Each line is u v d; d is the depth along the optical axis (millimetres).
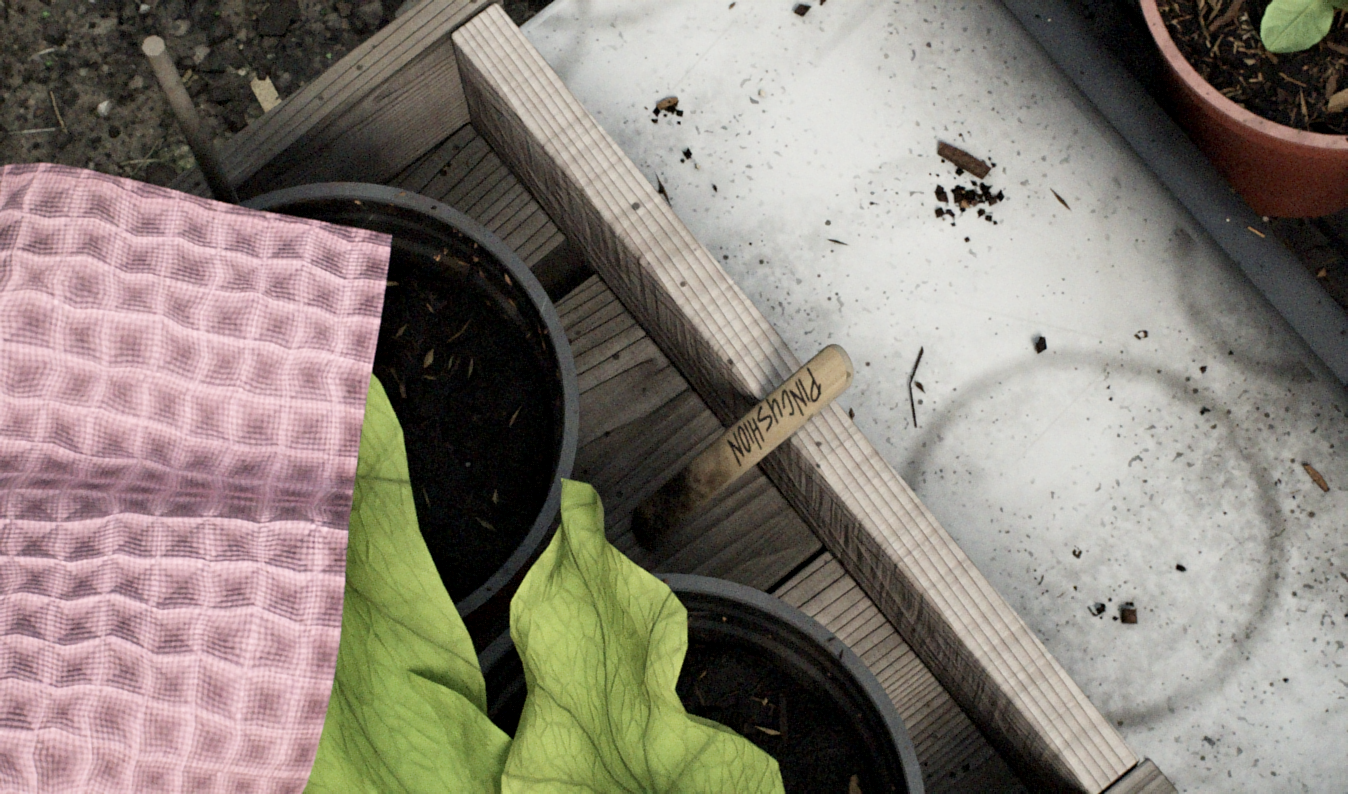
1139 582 734
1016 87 771
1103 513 739
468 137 749
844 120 770
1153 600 733
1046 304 755
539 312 643
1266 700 725
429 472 662
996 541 738
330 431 567
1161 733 724
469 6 703
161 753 523
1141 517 739
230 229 574
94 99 1579
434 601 563
